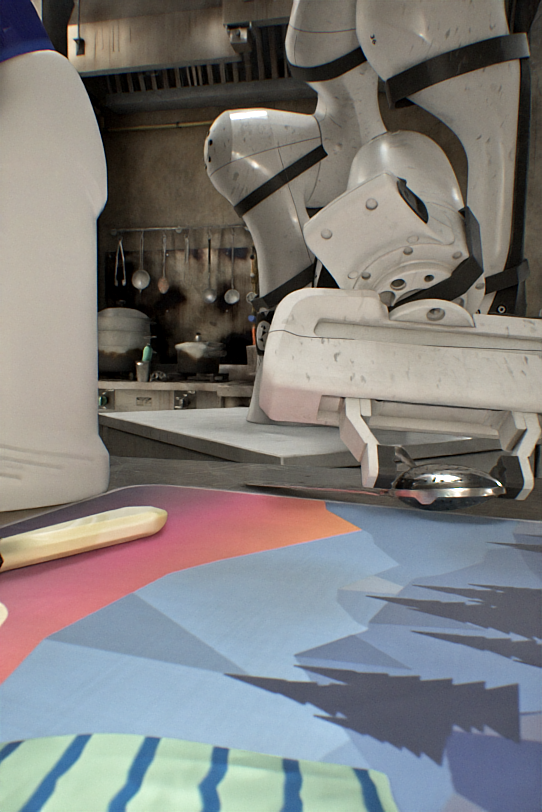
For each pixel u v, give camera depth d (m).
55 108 0.324
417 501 0.313
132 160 3.125
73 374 0.342
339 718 0.134
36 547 0.222
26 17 0.319
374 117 0.723
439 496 0.301
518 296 0.499
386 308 0.374
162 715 0.134
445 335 0.366
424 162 0.438
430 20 0.437
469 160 0.522
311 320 0.361
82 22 2.655
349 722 0.133
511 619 0.187
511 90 0.465
